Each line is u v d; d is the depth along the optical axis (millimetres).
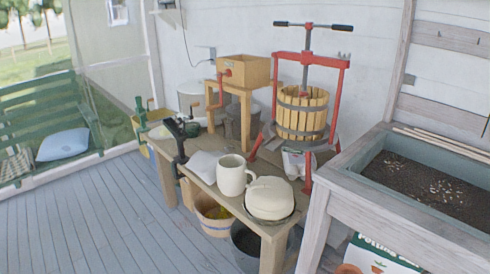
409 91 808
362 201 494
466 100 665
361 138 730
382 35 810
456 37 605
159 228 1504
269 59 1086
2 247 1244
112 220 1553
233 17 1355
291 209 743
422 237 421
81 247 1337
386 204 468
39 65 9916
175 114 2381
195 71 1840
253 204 728
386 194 495
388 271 836
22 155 1424
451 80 681
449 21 628
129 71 3049
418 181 616
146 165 2155
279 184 766
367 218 513
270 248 845
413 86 792
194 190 1564
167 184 1575
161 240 1418
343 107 1039
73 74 1680
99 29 3658
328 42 990
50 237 1378
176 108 2312
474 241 353
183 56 1918
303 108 831
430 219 418
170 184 1593
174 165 1048
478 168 564
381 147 763
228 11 1372
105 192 1813
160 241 1411
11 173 1275
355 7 852
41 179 1860
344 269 833
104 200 1730
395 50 799
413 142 702
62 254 1272
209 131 1307
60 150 1422
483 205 503
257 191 740
